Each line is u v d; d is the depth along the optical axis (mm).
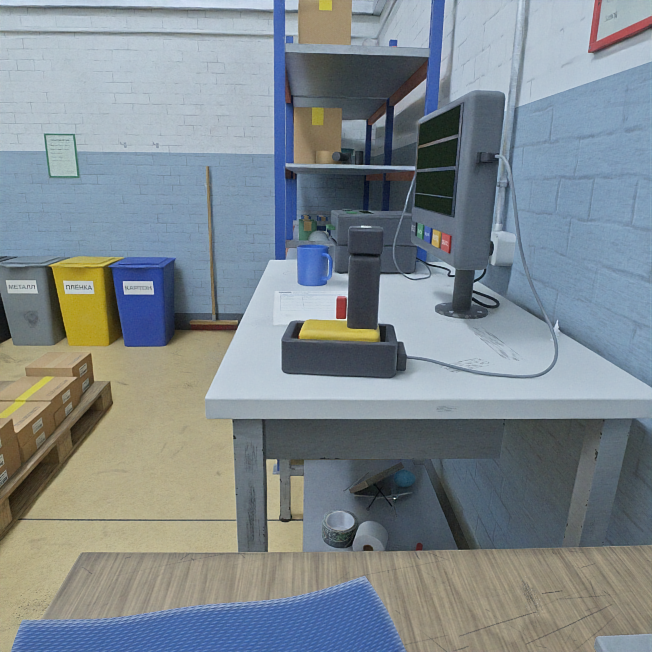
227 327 4191
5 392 2288
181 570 470
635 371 778
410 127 2527
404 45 2693
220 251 4077
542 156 1097
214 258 4092
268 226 4034
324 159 1949
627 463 794
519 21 1162
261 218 4013
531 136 1151
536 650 393
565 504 985
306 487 1694
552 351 805
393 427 796
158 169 3876
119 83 3688
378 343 669
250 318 960
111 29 3557
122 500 1993
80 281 3620
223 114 3779
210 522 1879
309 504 1605
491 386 661
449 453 814
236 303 4208
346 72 2089
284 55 1737
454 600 442
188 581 457
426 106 1810
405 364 694
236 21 3599
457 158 800
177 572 467
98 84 3684
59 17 3545
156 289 3667
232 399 612
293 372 685
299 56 1831
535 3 1125
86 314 3706
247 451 656
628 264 797
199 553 492
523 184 1195
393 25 3048
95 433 2509
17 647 384
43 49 3601
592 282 900
